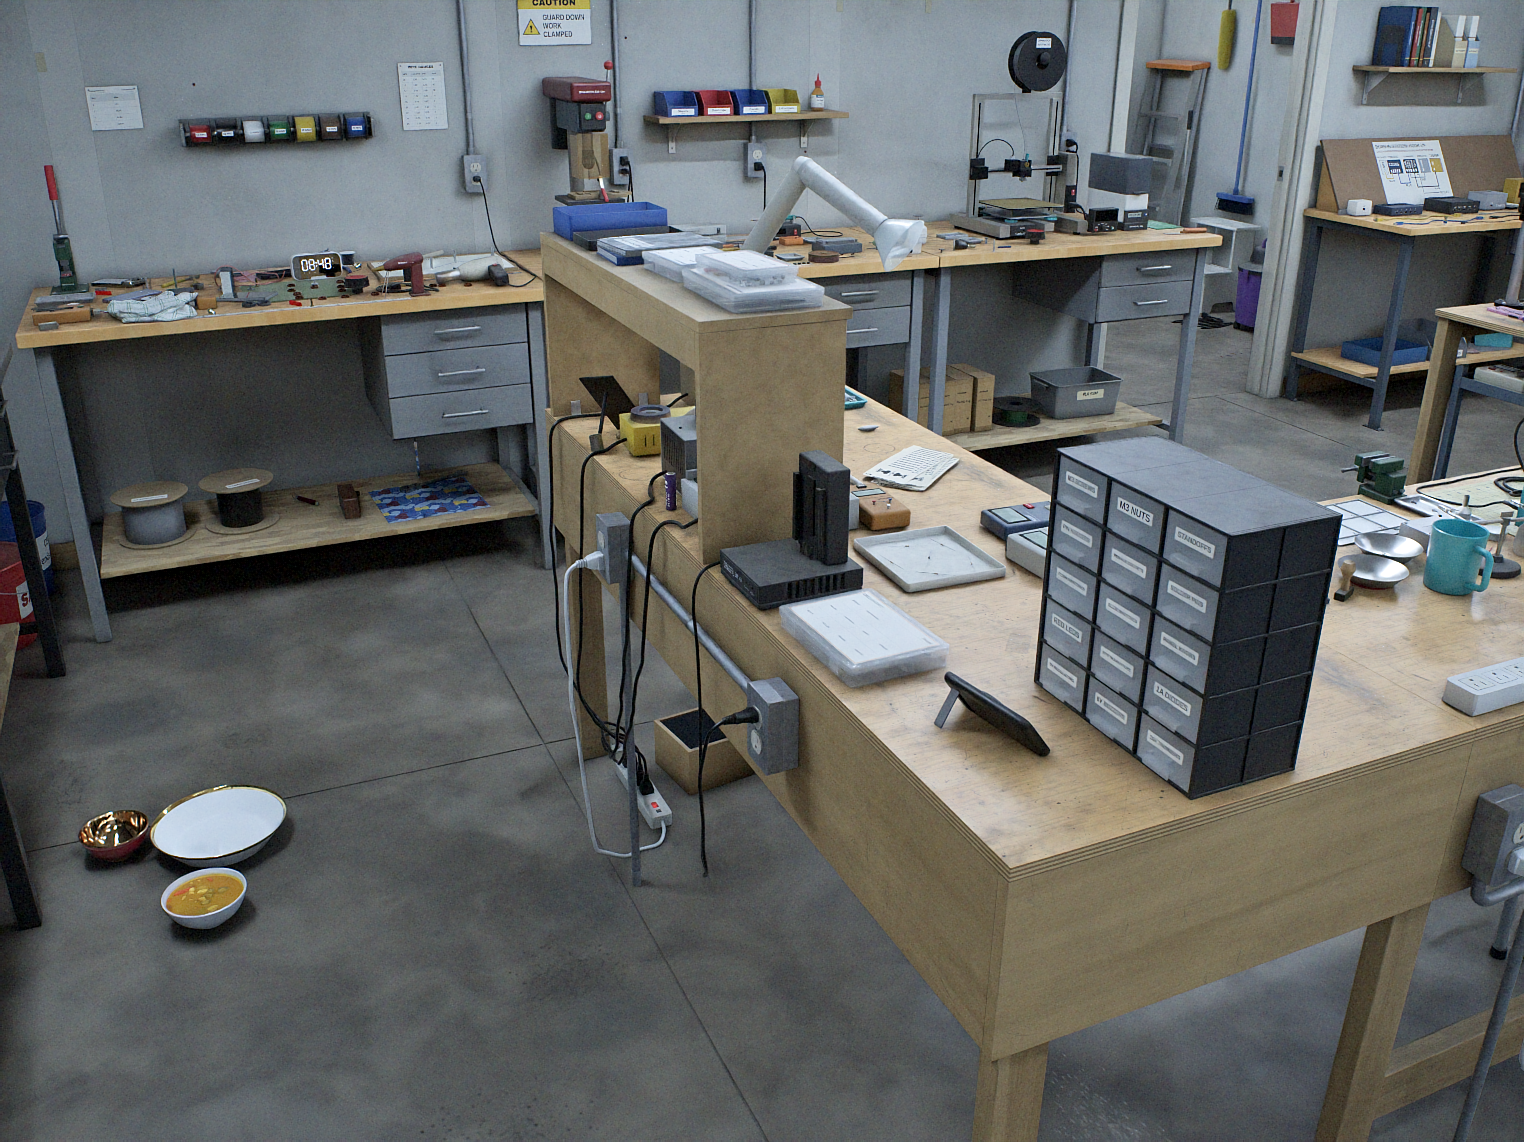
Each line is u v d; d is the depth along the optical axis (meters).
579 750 2.545
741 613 1.917
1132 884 1.417
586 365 2.748
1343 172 5.614
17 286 3.834
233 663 3.584
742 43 4.460
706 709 2.137
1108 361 6.659
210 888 2.584
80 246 3.865
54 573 4.146
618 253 2.302
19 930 2.536
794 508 1.970
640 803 2.922
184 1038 2.275
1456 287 6.320
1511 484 2.393
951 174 4.971
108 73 3.731
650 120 4.354
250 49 3.859
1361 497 2.331
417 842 2.824
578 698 3.069
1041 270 4.978
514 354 3.888
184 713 3.329
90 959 2.462
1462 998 2.375
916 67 4.752
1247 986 2.411
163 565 3.766
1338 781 1.502
